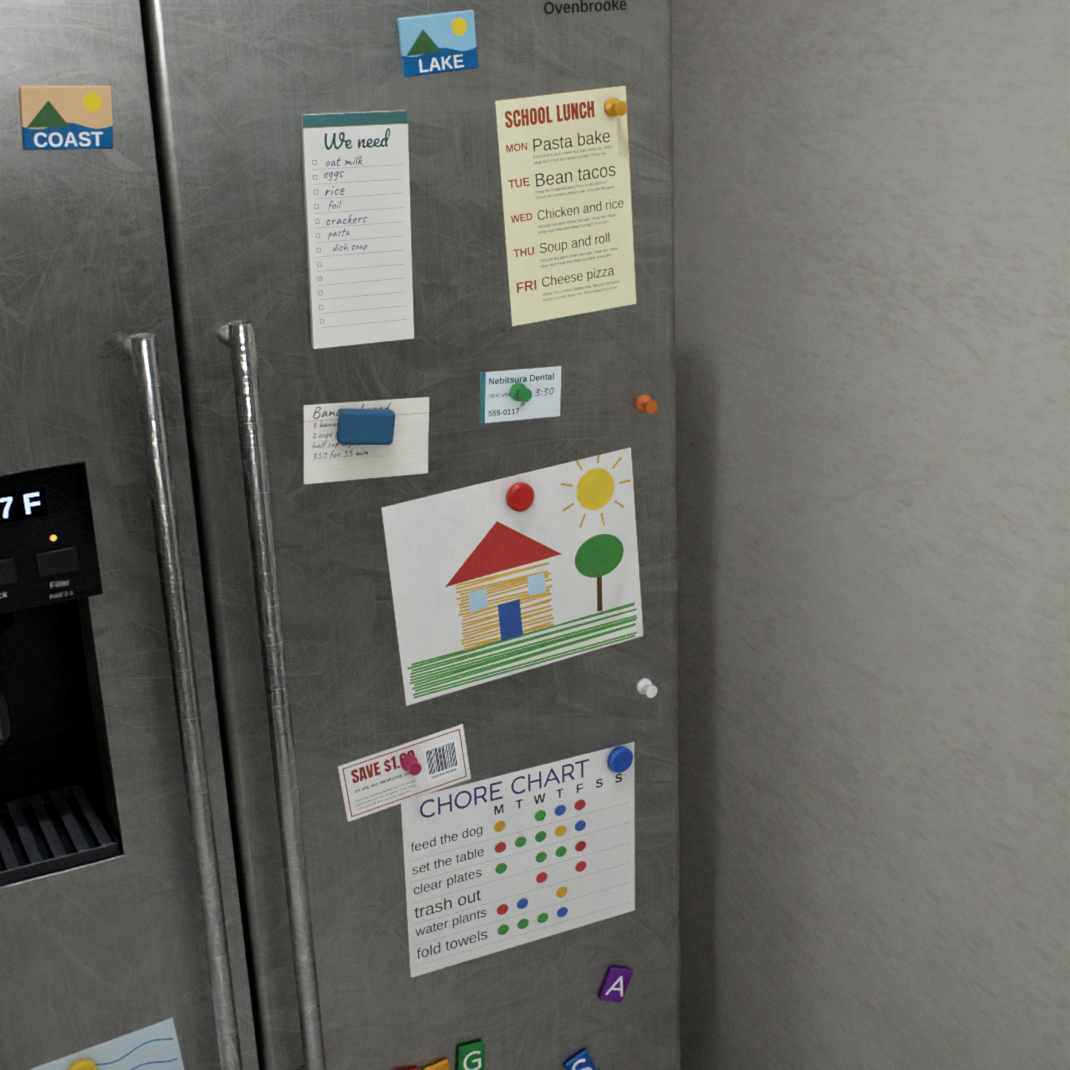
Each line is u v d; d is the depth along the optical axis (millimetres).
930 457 1682
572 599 1721
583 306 1627
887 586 1788
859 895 1949
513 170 1551
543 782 1771
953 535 1672
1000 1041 1753
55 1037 1591
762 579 2015
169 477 1422
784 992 2151
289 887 1598
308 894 1612
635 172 1612
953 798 1751
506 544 1665
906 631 1772
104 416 1441
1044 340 1503
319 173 1458
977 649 1670
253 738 1597
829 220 1761
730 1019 2301
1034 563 1571
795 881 2075
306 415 1526
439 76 1492
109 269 1406
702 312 2026
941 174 1587
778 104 1805
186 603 1466
